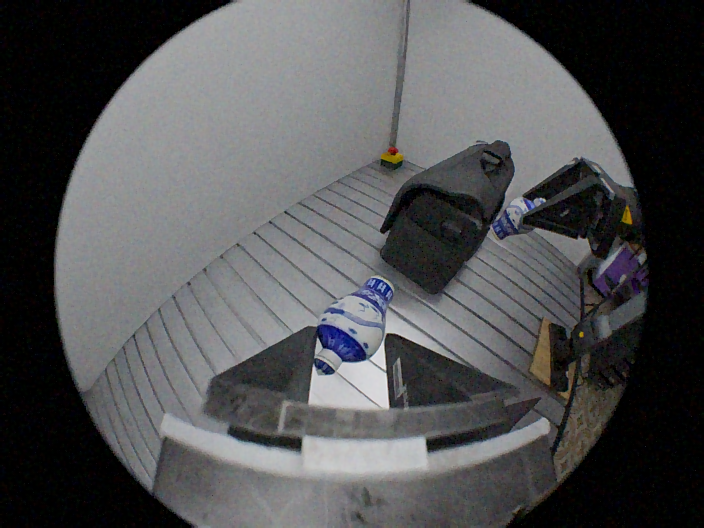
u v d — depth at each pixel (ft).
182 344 1.286
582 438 2.198
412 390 0.271
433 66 1.678
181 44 0.464
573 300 1.572
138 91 0.483
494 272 1.759
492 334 1.411
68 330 0.593
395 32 1.427
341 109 1.843
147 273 1.221
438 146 2.453
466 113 1.892
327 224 2.034
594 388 2.956
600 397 2.705
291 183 2.003
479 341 1.391
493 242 1.993
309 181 2.175
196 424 0.966
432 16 1.100
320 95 1.557
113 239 0.855
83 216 0.570
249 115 1.236
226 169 1.384
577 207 0.413
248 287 1.654
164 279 1.388
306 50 1.113
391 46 1.578
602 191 0.317
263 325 1.433
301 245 1.925
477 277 1.720
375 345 0.402
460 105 1.867
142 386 1.019
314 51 1.162
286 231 1.973
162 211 1.126
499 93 1.440
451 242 1.132
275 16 0.699
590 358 3.265
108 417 0.735
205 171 1.252
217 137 1.162
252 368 0.173
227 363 1.251
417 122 2.398
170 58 0.488
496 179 1.050
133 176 0.802
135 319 1.240
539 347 1.278
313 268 1.730
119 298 1.043
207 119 1.011
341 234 1.959
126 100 0.455
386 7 1.058
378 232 1.988
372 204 2.238
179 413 0.982
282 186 1.939
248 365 0.178
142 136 0.706
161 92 0.617
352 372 1.274
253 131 1.355
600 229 0.352
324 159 2.140
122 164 0.687
